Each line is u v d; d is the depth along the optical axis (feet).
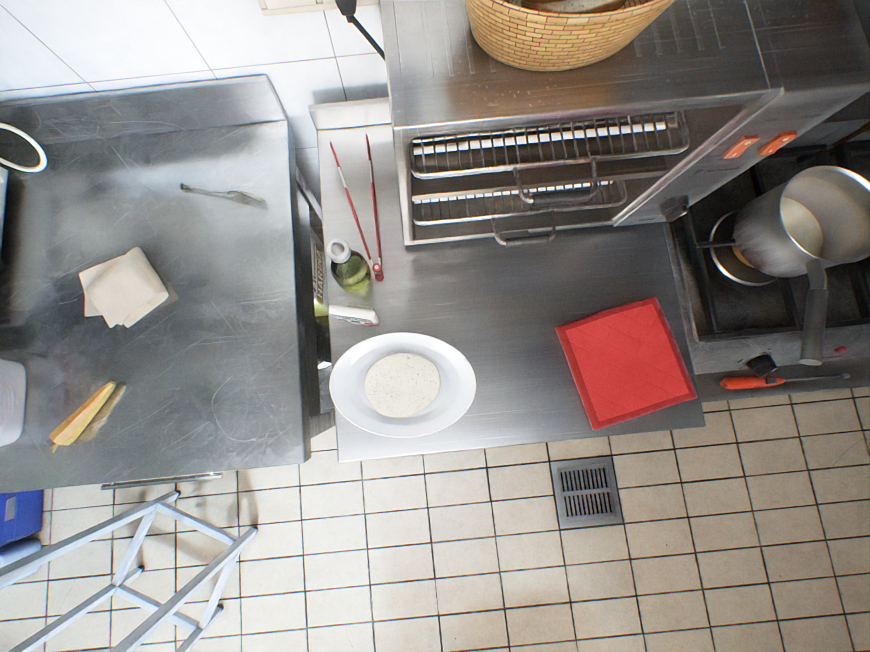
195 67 1.805
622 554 4.325
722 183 1.571
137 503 4.512
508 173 1.475
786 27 1.078
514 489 4.456
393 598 4.298
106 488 2.222
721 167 1.433
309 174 2.789
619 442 4.517
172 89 1.873
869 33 1.990
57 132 2.077
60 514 4.508
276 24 1.636
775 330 1.930
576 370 1.870
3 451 1.898
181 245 2.053
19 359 1.971
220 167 2.122
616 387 1.867
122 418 1.913
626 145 1.485
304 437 1.895
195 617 4.305
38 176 2.134
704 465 4.459
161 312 1.996
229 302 1.998
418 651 4.208
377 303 1.982
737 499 4.393
